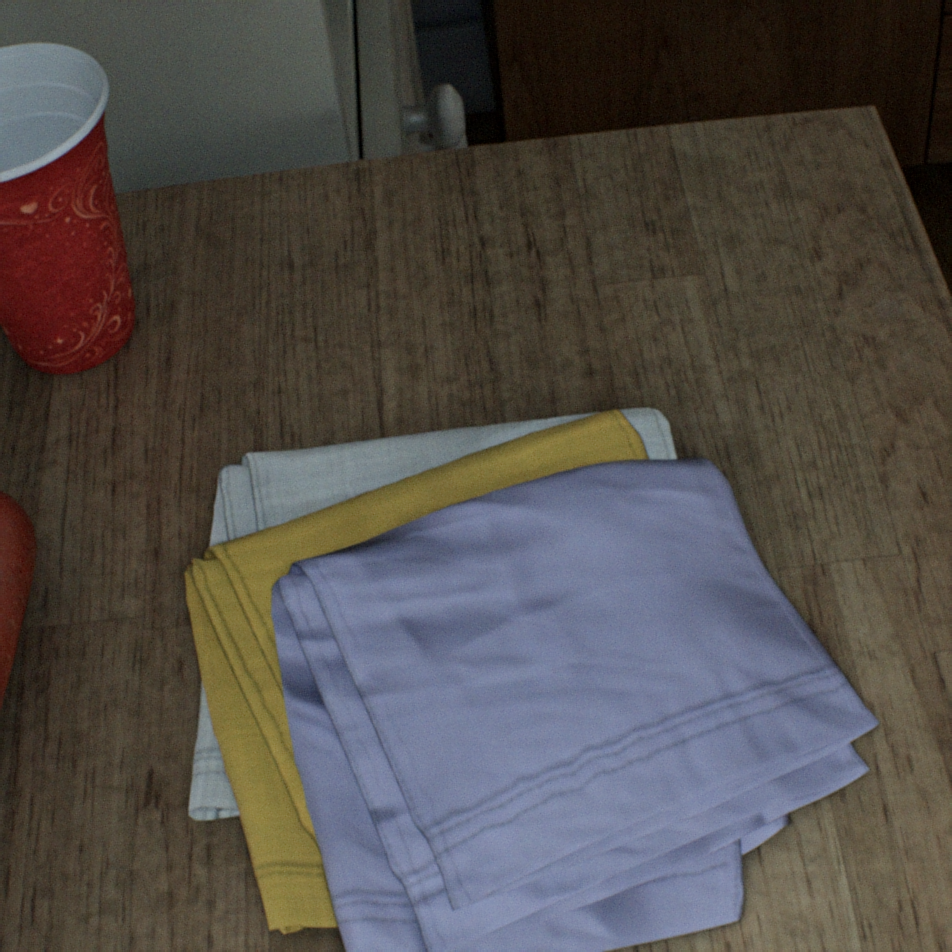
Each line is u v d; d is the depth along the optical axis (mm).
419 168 683
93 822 498
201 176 758
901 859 466
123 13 685
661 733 483
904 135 1737
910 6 1607
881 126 677
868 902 459
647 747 480
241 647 516
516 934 460
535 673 490
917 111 1712
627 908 462
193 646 538
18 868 489
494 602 507
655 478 534
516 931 460
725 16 1606
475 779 475
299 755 485
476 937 458
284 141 747
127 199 688
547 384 598
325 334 625
